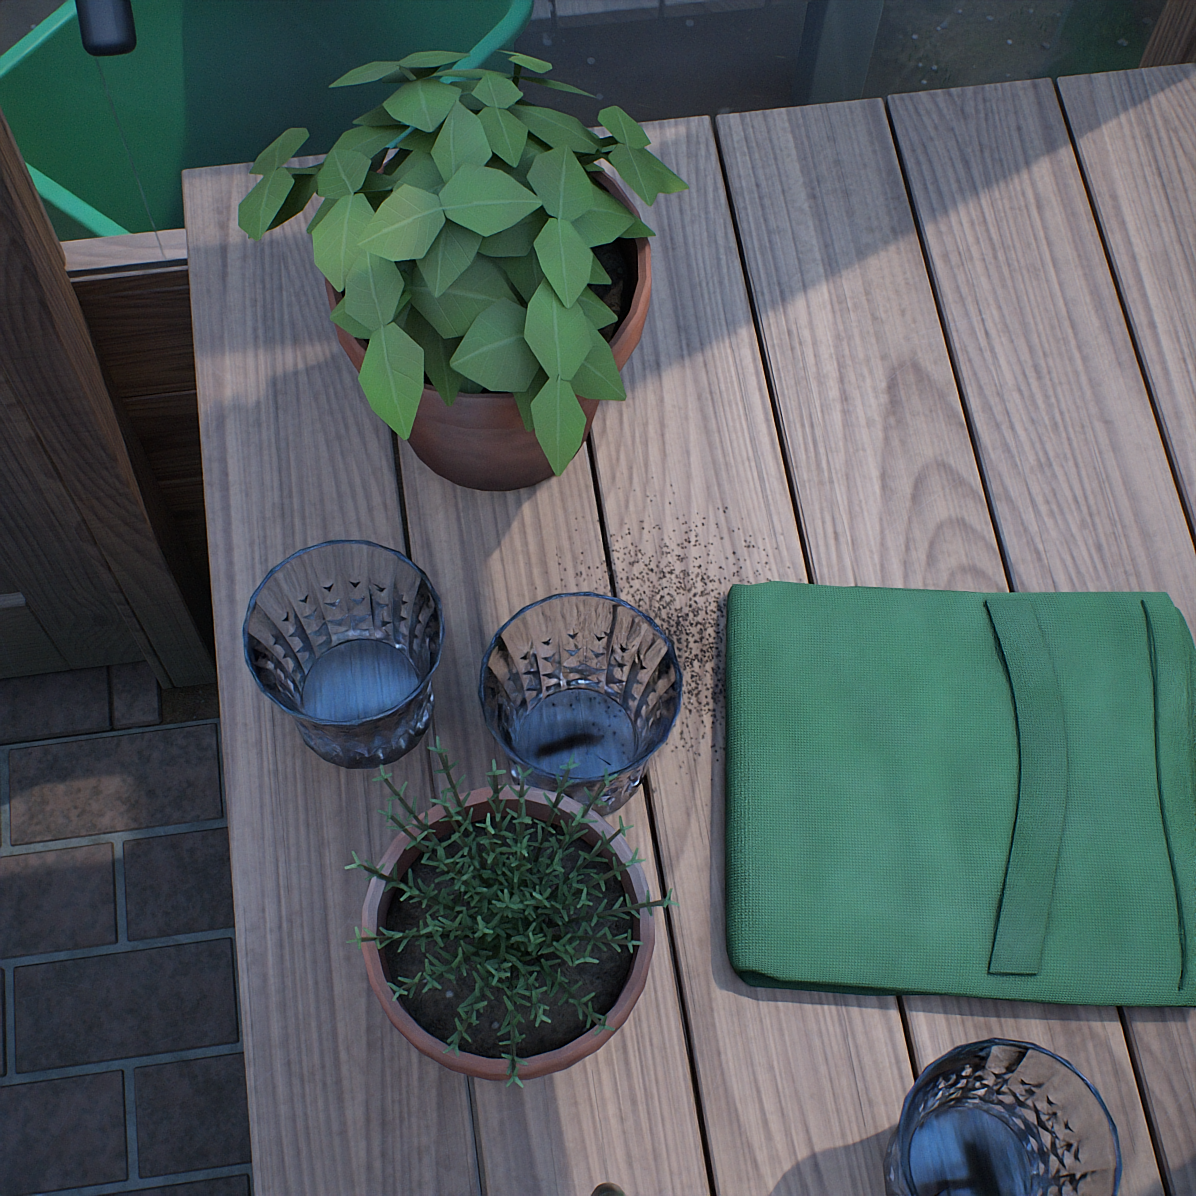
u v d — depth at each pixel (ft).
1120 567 3.025
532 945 2.213
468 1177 2.626
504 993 2.428
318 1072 2.680
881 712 2.853
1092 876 2.754
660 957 2.756
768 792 2.792
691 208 3.291
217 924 5.405
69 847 5.495
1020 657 2.888
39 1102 5.195
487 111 2.413
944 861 2.756
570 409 2.444
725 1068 2.693
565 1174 2.630
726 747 2.851
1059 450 3.110
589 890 2.309
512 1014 2.291
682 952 2.760
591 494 3.061
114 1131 5.168
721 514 3.051
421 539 3.023
